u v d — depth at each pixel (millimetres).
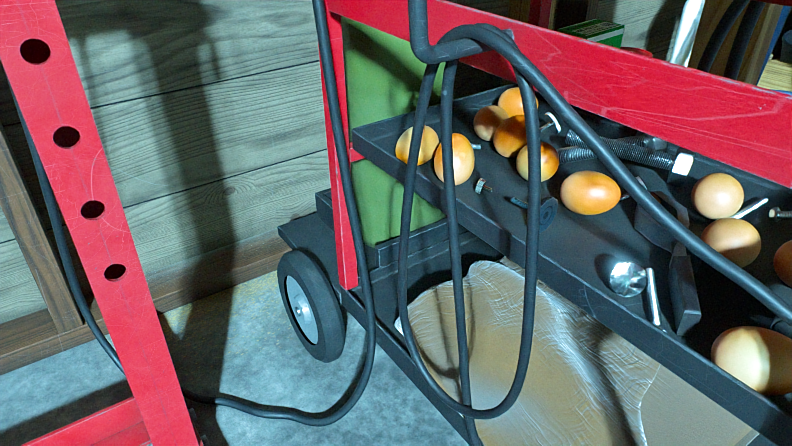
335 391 906
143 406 687
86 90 910
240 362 961
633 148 632
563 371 695
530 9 821
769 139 281
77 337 994
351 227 718
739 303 450
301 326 968
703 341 431
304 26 1062
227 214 1150
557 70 377
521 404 673
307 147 1183
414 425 849
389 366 947
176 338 1012
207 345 996
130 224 1048
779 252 471
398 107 816
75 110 502
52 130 499
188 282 1082
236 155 1103
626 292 471
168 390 697
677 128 319
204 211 1119
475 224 556
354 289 878
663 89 319
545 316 761
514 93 752
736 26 805
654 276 487
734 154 297
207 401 879
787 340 372
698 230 553
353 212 706
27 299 1007
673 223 347
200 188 1092
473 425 585
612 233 551
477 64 440
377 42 769
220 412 877
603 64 346
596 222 568
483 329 744
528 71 360
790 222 561
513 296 786
